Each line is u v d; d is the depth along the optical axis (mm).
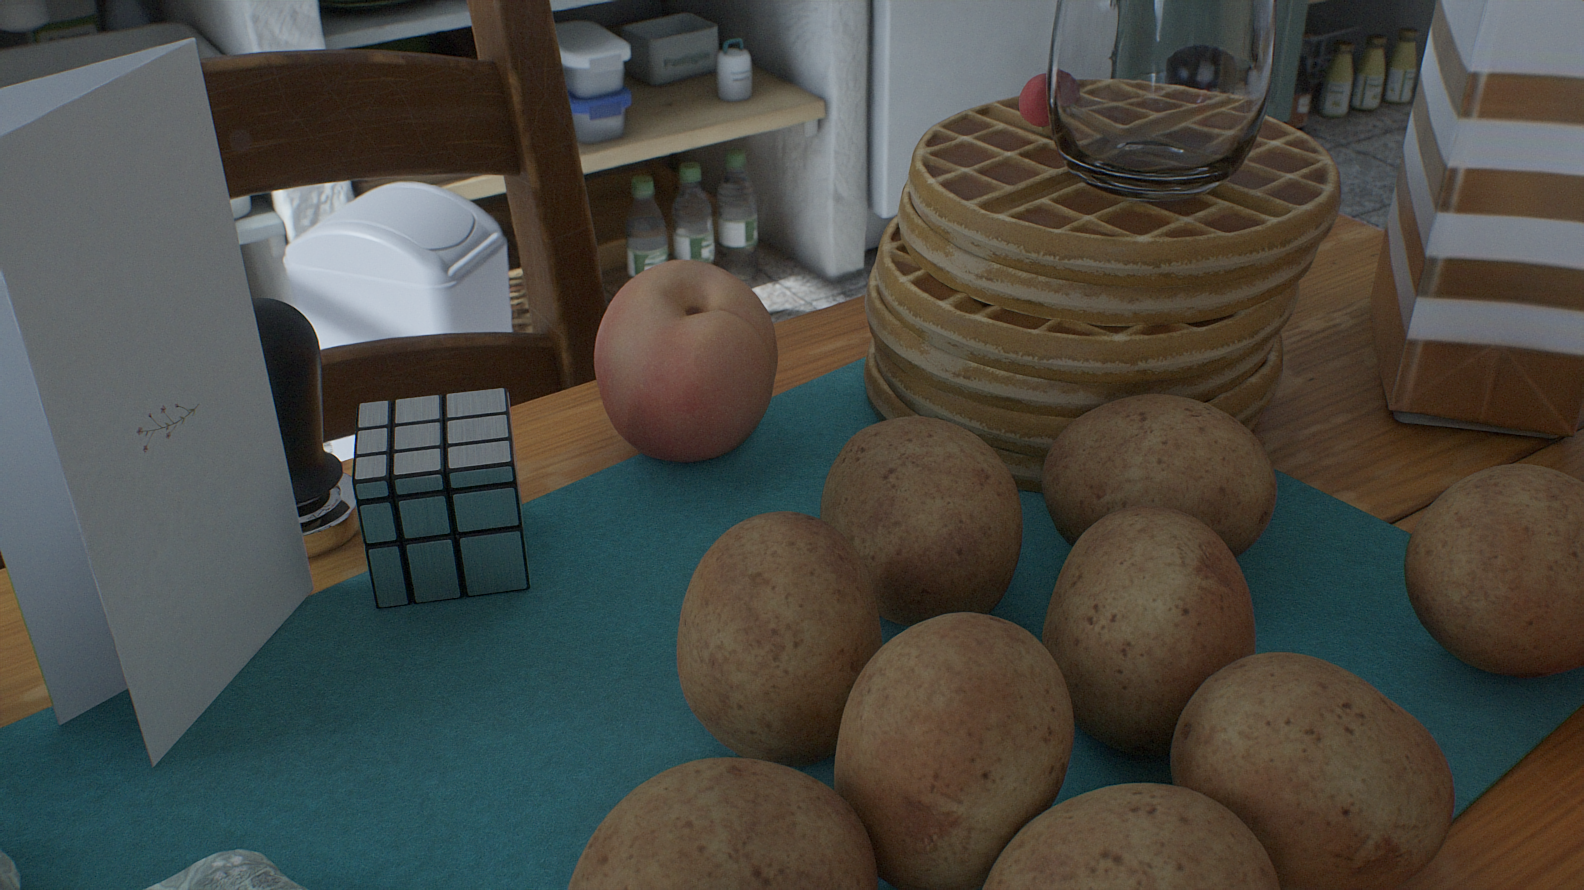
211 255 504
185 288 494
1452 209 632
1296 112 3141
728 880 388
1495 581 499
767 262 2675
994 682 418
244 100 816
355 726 526
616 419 642
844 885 402
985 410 628
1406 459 664
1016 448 629
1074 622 490
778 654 456
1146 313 601
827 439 680
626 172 2910
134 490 483
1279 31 2872
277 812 493
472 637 566
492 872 470
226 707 535
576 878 403
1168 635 472
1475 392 670
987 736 414
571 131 901
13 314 468
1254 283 609
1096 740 516
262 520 552
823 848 403
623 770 507
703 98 2448
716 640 463
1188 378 615
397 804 495
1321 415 696
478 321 1928
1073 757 509
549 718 529
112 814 493
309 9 1937
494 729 524
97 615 525
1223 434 557
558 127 896
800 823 406
